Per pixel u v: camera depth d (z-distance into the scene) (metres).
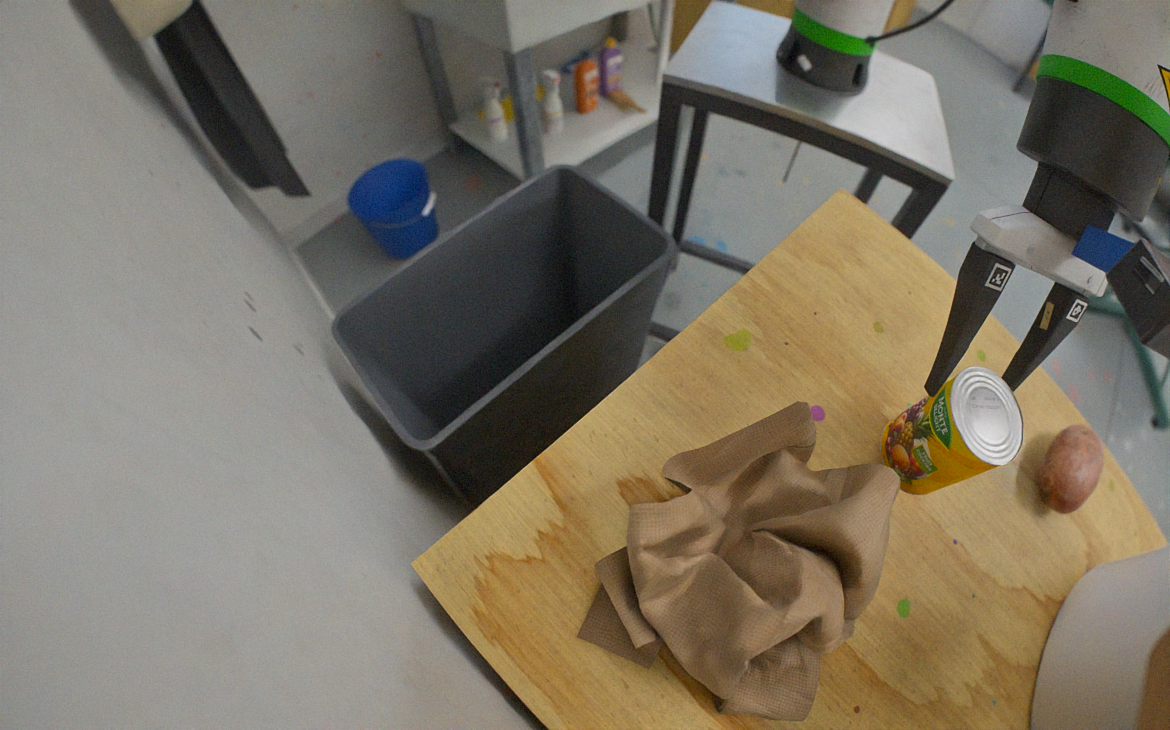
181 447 0.177
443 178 1.678
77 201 0.174
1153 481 1.026
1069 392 1.220
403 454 0.815
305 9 0.983
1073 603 0.259
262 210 1.373
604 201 0.794
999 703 0.250
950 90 2.031
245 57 0.963
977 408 0.262
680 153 1.692
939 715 0.257
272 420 0.323
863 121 0.532
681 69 0.576
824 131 0.544
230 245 0.567
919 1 2.632
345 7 1.064
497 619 0.316
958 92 2.032
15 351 0.089
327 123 1.329
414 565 0.333
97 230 0.190
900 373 0.384
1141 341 0.122
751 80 0.566
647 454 0.364
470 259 0.824
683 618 0.261
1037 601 0.283
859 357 0.392
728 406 0.378
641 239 0.785
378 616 0.250
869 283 0.425
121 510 0.112
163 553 0.121
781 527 0.288
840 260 0.438
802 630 0.247
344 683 0.166
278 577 0.185
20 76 0.123
